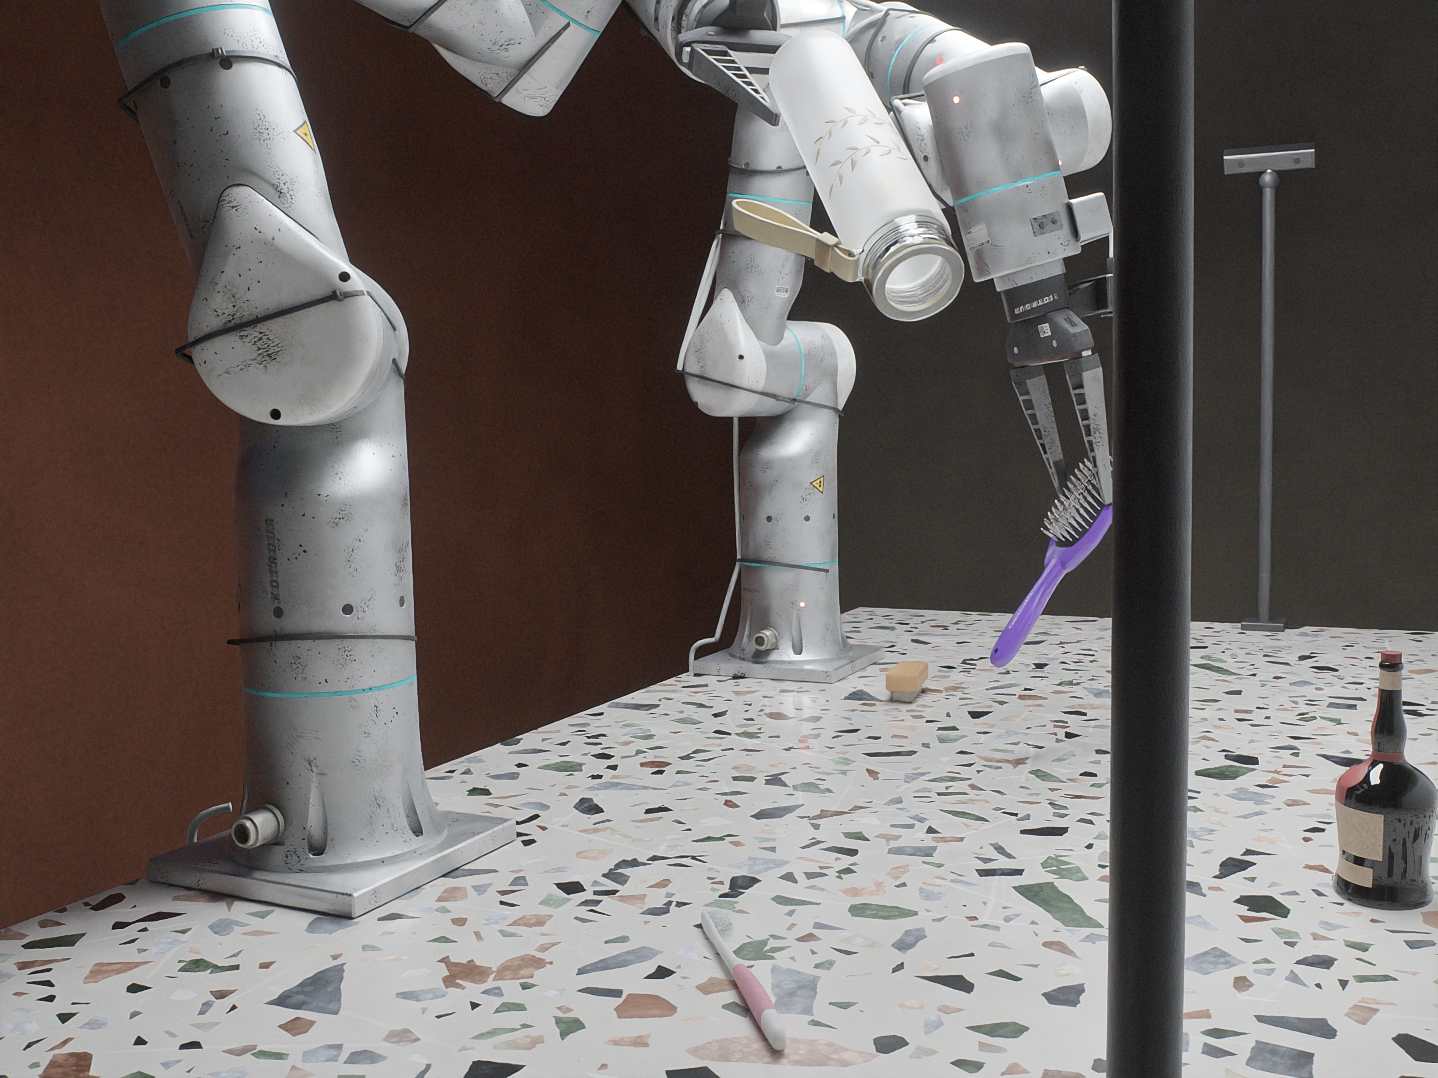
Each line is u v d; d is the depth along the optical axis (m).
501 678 4.547
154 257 3.283
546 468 4.744
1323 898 0.912
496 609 4.514
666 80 5.390
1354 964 0.802
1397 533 5.357
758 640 1.732
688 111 5.551
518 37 1.160
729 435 5.935
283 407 0.879
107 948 0.863
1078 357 1.216
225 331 0.867
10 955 0.852
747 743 1.386
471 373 4.368
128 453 3.234
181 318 3.360
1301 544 5.523
